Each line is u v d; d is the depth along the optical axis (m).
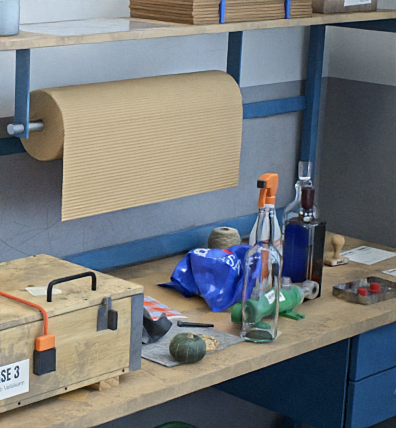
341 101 3.503
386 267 3.163
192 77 2.877
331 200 3.576
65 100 2.604
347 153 3.513
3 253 2.863
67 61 2.874
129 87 2.737
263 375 3.034
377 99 3.415
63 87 2.656
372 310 2.829
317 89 3.429
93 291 2.322
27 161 2.855
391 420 3.530
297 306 2.847
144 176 2.765
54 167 2.913
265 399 3.040
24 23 2.769
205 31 2.735
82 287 2.345
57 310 2.222
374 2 3.160
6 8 2.432
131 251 3.079
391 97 3.381
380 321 2.807
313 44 3.402
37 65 2.818
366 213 3.494
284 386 2.990
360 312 2.814
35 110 2.641
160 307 2.811
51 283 2.252
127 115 2.697
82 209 2.660
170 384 2.378
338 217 3.567
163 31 2.650
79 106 2.617
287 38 3.377
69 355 2.265
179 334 2.490
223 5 2.778
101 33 2.539
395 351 2.931
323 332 2.679
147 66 3.048
